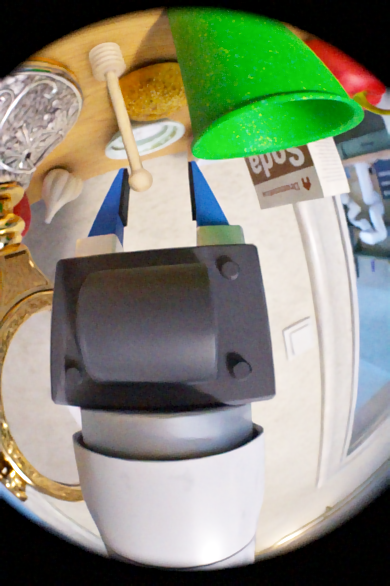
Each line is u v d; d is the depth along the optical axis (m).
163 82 0.138
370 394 2.135
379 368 2.289
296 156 0.191
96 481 0.057
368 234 1.579
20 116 0.096
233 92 0.065
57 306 0.084
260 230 0.510
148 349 0.066
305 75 0.054
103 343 0.065
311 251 0.523
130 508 0.051
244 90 0.063
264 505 0.707
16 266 0.139
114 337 0.065
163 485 0.053
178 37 0.072
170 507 0.050
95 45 0.089
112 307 0.067
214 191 0.475
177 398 0.074
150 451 0.060
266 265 0.525
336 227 0.539
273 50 0.054
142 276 0.073
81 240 0.109
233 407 0.073
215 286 0.086
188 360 0.067
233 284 0.086
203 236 0.108
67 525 0.480
